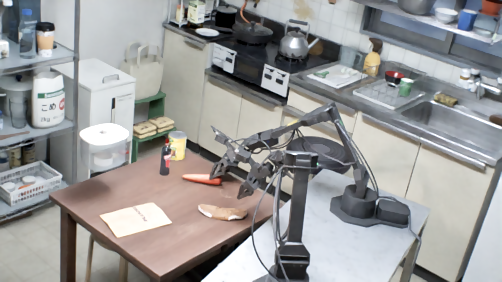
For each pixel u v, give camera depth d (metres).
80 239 3.146
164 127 3.936
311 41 3.924
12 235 3.096
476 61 3.395
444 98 3.356
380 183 3.252
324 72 3.483
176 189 2.370
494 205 2.781
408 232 2.269
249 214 2.286
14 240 3.063
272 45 3.897
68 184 3.369
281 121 3.593
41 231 3.159
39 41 2.871
